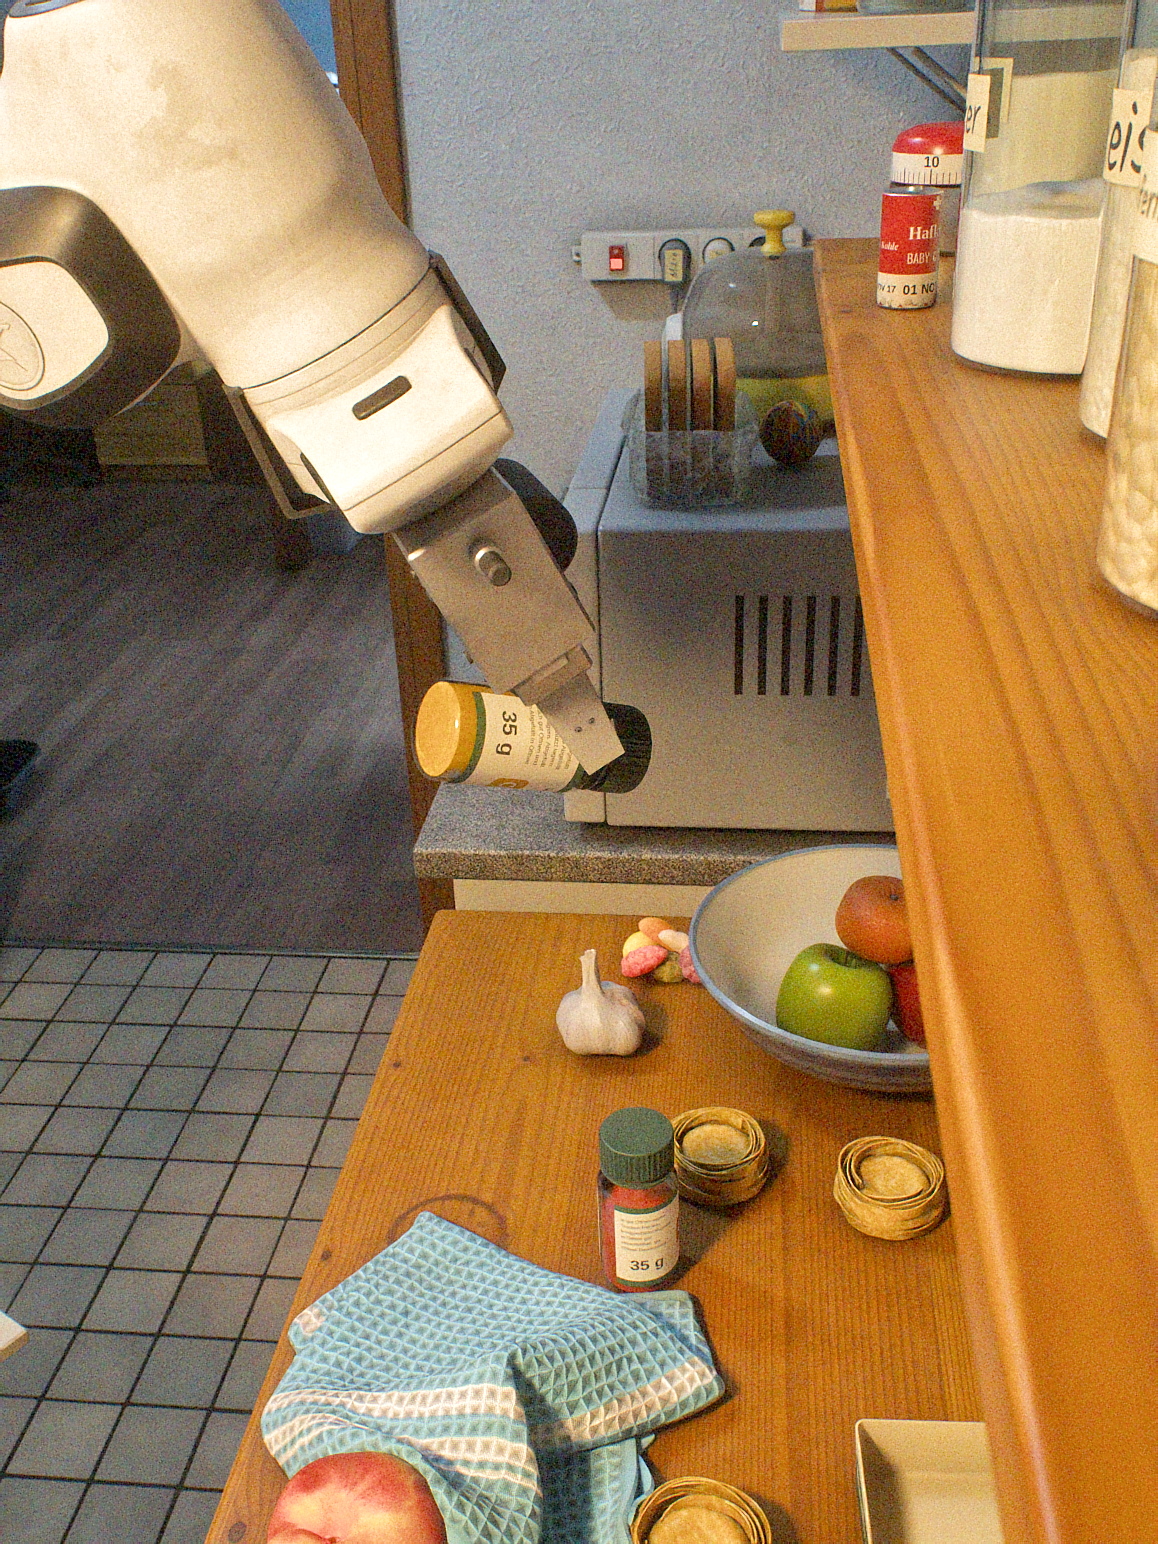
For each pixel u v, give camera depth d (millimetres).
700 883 1174
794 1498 710
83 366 525
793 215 1240
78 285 504
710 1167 873
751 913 1059
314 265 502
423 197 1936
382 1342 782
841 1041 940
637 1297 813
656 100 1852
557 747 631
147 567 4623
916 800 268
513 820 1225
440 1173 916
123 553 4753
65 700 3739
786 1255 846
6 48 482
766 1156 890
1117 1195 179
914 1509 702
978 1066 201
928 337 620
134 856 3028
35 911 2854
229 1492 725
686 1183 881
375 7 1828
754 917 1060
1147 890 238
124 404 553
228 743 3482
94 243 498
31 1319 1958
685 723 1132
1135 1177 181
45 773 3378
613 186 1903
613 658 1114
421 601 2178
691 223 1913
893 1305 811
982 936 228
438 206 1939
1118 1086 196
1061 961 222
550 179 1908
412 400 503
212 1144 2246
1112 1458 147
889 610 350
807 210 1890
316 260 502
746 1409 755
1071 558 376
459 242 1956
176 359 534
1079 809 262
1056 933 228
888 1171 876
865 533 404
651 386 1061
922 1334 793
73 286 505
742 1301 817
